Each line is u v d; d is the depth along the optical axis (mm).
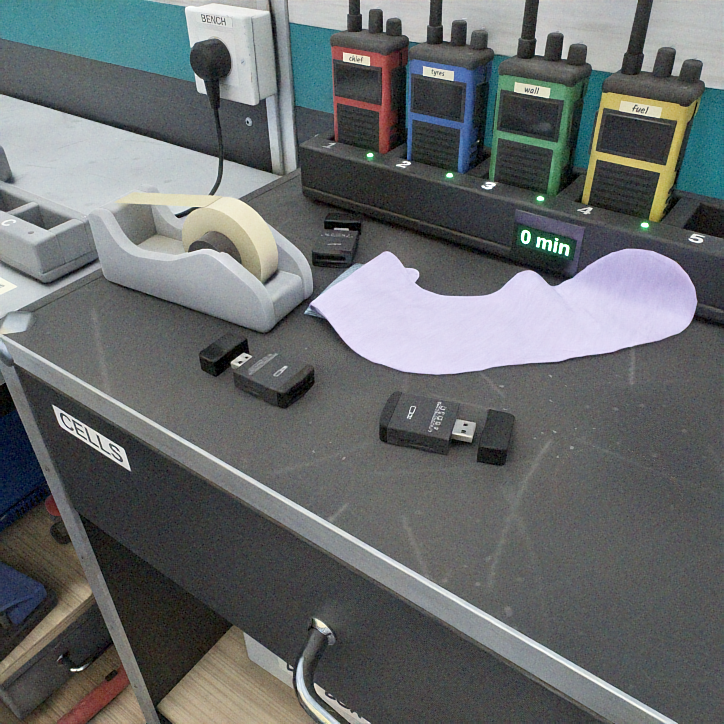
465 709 350
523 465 366
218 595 474
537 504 345
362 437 385
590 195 493
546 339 446
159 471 427
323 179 597
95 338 463
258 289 447
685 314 463
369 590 347
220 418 399
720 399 405
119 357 446
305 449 378
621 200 482
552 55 478
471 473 362
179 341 459
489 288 505
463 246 555
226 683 815
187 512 433
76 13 879
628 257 468
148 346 455
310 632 395
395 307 478
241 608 461
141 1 801
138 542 516
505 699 323
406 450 376
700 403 402
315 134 748
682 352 441
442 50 509
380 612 352
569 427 388
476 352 441
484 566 317
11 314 477
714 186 539
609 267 480
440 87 519
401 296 486
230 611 476
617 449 374
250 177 796
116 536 540
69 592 813
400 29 541
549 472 362
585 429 387
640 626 292
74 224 611
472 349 443
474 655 320
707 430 385
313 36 687
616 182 478
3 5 960
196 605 792
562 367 431
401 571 317
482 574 314
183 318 481
